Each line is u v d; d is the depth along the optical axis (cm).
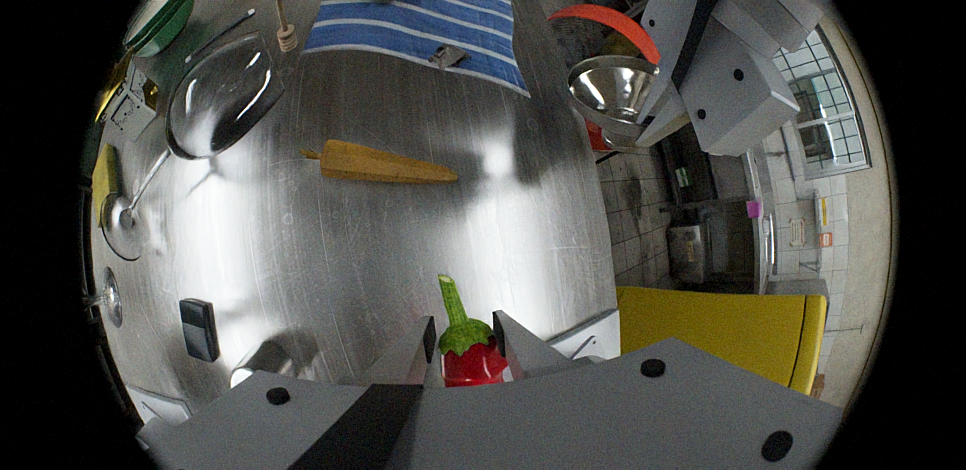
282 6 11.9
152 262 9.2
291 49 17.5
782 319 48.4
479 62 26.4
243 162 15.7
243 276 15.1
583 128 32.3
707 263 160.8
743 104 6.8
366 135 21.0
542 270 27.2
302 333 17.0
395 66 22.5
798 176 91.4
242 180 15.7
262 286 15.9
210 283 13.3
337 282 18.9
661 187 184.7
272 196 17.0
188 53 10.2
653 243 171.0
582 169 31.3
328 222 19.1
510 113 27.5
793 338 38.9
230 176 15.1
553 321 27.3
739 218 152.7
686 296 100.5
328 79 19.5
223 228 14.5
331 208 19.3
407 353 8.9
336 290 18.8
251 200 16.1
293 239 17.6
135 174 7.5
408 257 21.7
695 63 9.3
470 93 25.7
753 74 5.5
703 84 9.2
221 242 14.3
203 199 13.5
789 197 102.9
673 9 9.1
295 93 18.1
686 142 191.2
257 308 15.4
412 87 23.1
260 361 12.2
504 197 26.1
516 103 28.1
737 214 154.3
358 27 20.7
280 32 14.9
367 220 20.5
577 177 30.7
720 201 128.8
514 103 27.9
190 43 10.0
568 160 30.4
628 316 123.4
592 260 30.5
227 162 14.9
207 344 11.3
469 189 24.6
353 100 20.6
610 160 156.6
